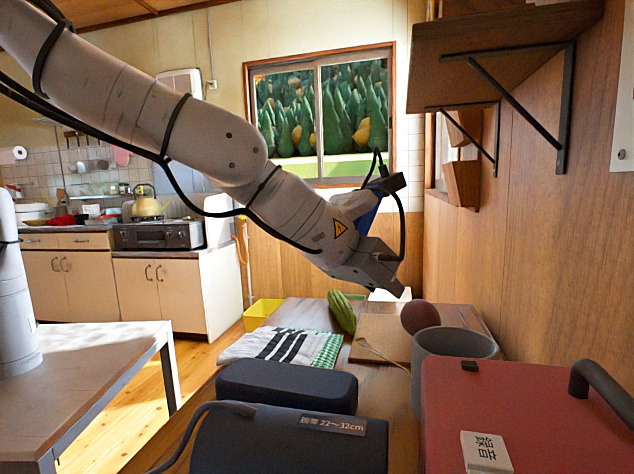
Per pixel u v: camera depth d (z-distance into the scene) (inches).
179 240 84.44
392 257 14.76
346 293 99.19
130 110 12.13
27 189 121.92
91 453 52.47
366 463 8.79
